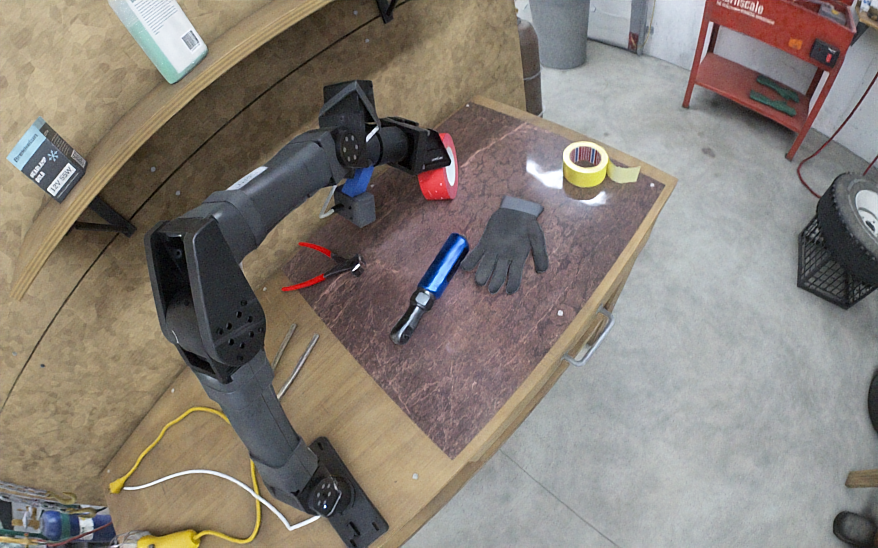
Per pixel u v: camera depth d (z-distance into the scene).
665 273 1.419
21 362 0.359
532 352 0.525
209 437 0.569
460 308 0.592
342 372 0.582
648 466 1.062
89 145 0.351
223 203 0.264
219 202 0.269
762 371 1.084
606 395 1.241
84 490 0.541
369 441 0.511
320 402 0.562
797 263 1.236
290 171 0.331
